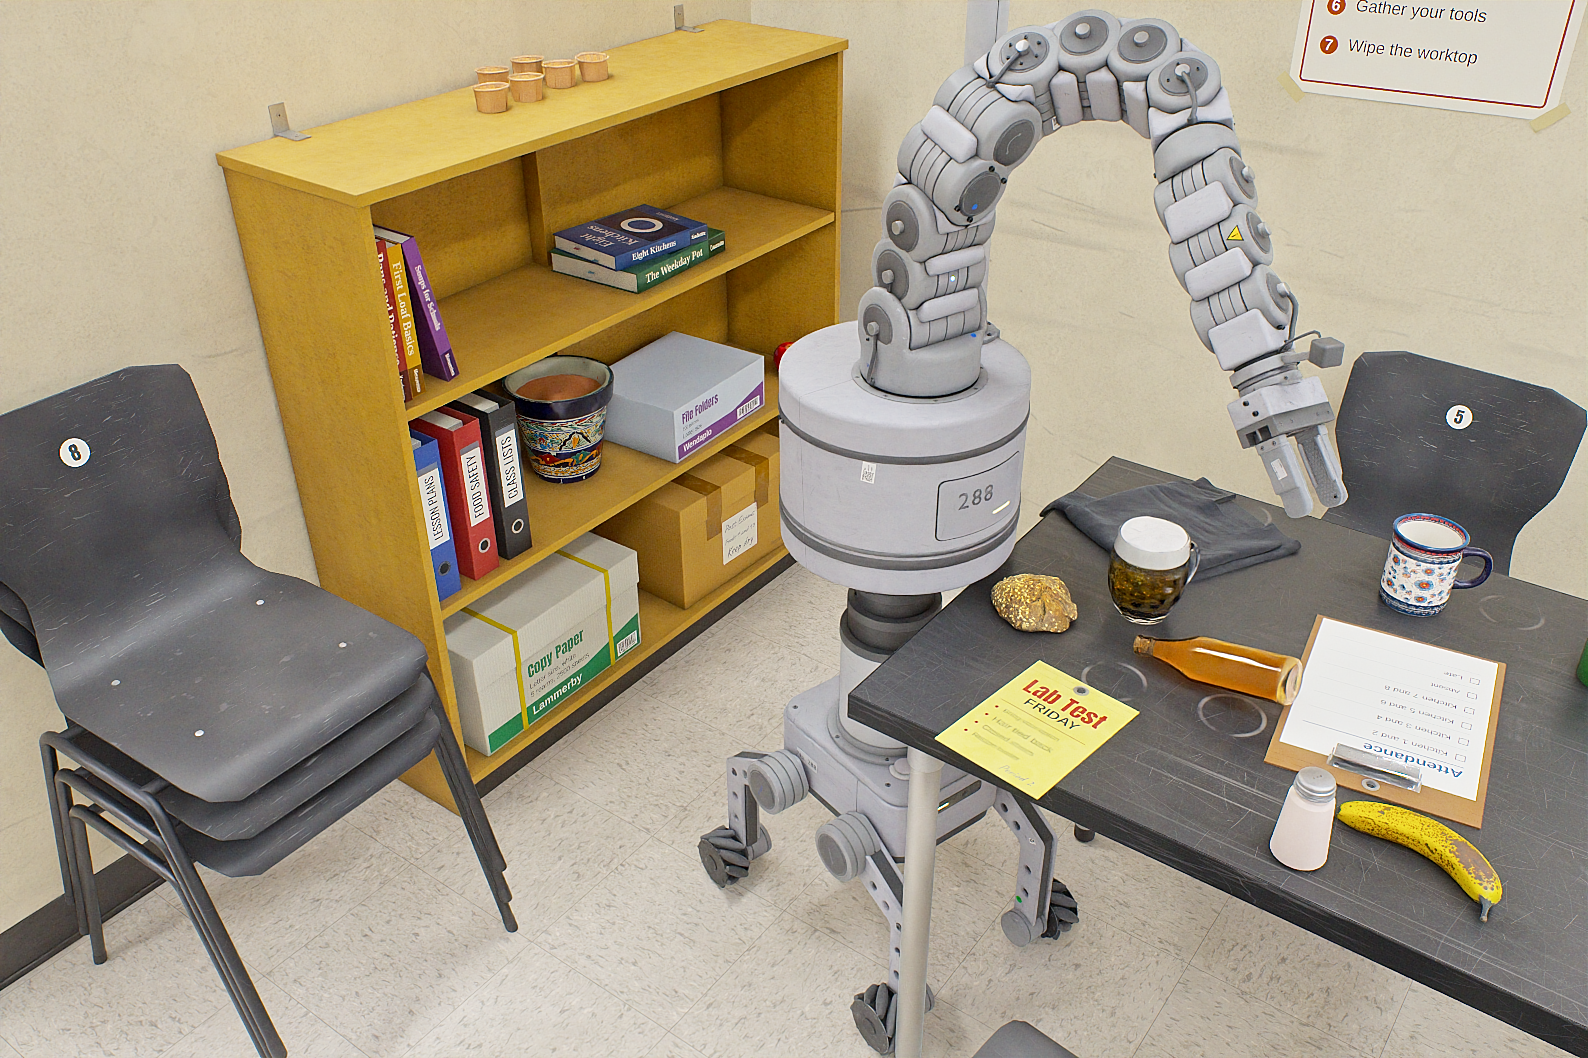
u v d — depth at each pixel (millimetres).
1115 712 1648
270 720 1883
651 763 2676
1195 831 1480
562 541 2506
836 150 2825
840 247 3104
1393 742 1599
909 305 1684
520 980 2231
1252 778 1552
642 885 2405
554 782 2630
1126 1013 2176
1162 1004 2191
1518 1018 1307
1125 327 2761
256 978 2238
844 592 3180
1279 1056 2111
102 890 2319
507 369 2252
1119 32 1529
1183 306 2667
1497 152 2228
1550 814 1505
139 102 1953
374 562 2323
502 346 2308
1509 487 2330
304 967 2256
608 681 2764
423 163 2017
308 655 2005
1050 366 2907
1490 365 2377
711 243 2652
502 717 2554
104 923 2339
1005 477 1791
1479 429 2351
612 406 2768
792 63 2598
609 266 2504
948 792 2060
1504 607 1839
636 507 2908
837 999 2198
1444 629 1796
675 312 3053
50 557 1939
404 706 2025
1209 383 2705
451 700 2390
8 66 1802
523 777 2642
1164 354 2736
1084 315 2805
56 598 1951
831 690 2232
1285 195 2458
